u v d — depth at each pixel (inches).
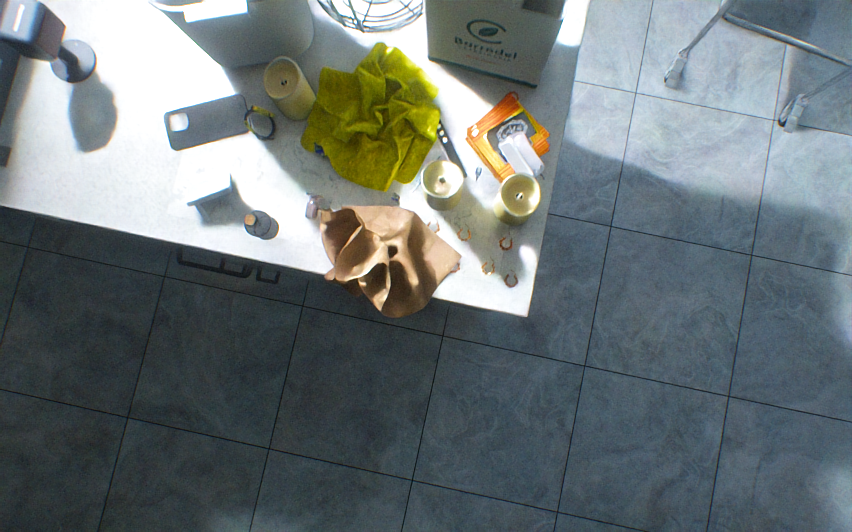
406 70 46.13
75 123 46.00
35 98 46.23
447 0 36.88
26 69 46.48
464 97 46.00
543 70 42.85
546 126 45.71
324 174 45.41
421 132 45.03
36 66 46.50
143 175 45.53
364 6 46.83
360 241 42.55
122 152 45.73
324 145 44.77
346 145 45.45
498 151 43.24
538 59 41.06
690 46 76.32
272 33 41.17
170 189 45.40
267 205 45.19
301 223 45.02
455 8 37.55
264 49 43.43
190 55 46.51
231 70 46.36
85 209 45.29
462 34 40.65
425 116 44.61
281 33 41.46
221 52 42.77
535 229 44.88
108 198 45.36
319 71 46.30
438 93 46.05
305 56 46.44
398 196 42.43
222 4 35.54
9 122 46.04
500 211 42.21
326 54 46.44
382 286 41.58
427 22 40.30
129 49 46.60
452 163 41.35
